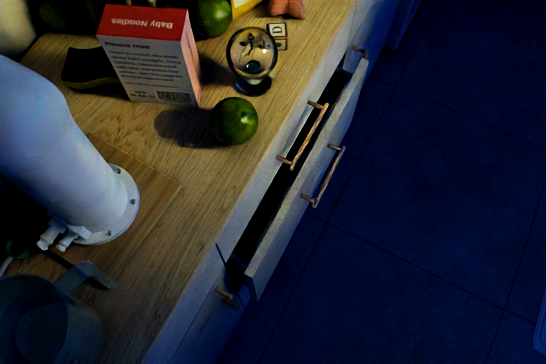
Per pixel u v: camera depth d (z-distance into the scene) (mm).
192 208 714
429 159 1672
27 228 694
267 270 1014
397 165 1665
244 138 712
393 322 1459
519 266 1520
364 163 1670
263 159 756
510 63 1827
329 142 1028
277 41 802
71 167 525
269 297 1494
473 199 1611
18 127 421
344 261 1535
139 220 696
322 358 1422
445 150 1685
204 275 754
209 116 777
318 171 1081
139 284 671
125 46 655
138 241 684
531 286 1493
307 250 1551
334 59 962
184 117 777
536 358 1406
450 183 1636
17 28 808
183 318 752
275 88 796
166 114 780
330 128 974
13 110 417
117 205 665
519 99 1763
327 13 857
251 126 708
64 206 578
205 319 920
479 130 1714
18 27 809
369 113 1749
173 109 783
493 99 1764
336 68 1073
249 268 862
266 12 860
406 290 1496
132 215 689
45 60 826
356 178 1648
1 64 438
